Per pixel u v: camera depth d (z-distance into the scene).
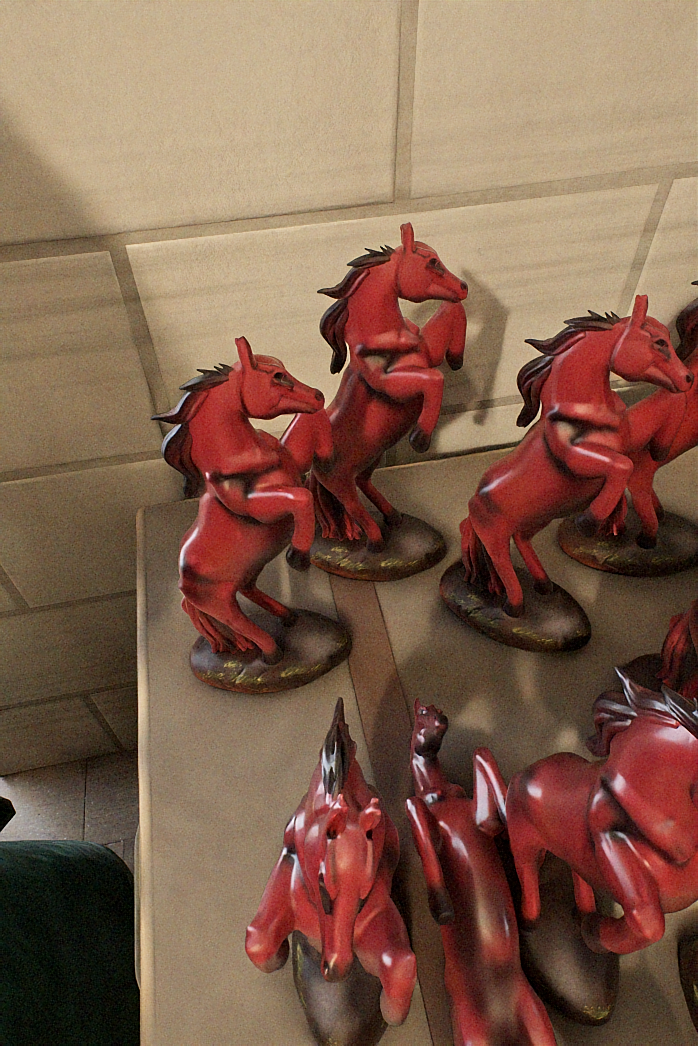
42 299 0.567
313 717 0.532
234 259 0.571
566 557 0.619
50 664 0.967
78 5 0.430
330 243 0.577
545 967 0.406
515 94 0.518
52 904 0.771
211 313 0.604
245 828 0.483
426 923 0.443
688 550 0.588
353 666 0.554
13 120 0.469
